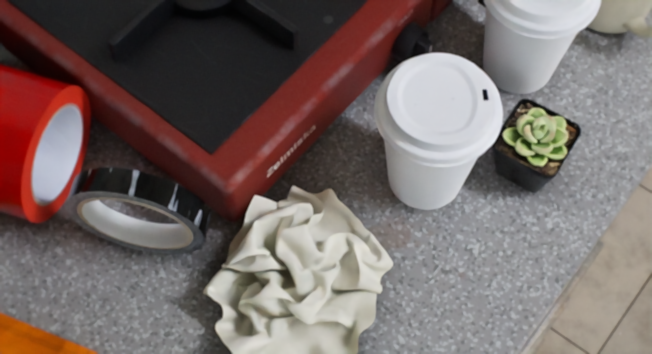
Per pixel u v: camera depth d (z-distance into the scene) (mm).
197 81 791
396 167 779
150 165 847
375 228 824
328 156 853
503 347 780
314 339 772
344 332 781
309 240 770
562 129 805
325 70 800
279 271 788
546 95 884
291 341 776
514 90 878
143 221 809
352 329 781
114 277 801
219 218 826
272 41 809
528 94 884
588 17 781
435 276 805
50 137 828
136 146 822
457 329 786
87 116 824
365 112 873
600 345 1715
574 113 876
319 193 833
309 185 840
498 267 810
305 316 760
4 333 777
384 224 825
